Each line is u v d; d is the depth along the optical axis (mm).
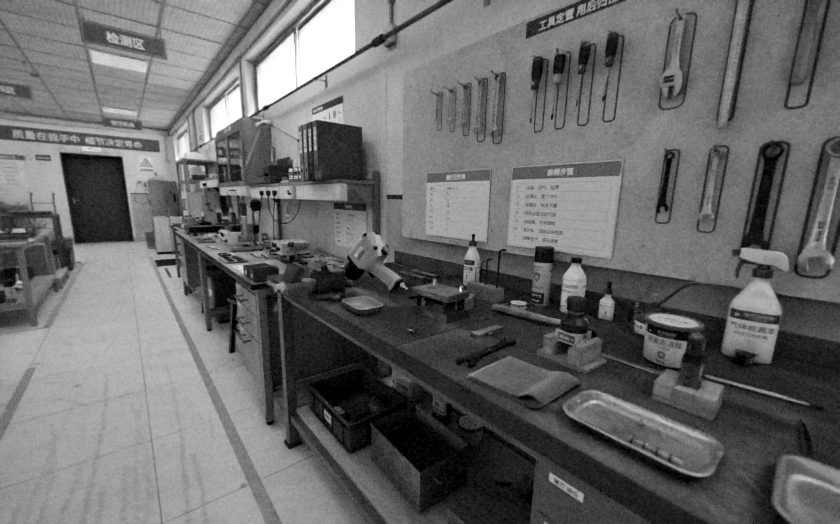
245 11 3244
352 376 1849
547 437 547
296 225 3202
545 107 1219
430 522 1127
